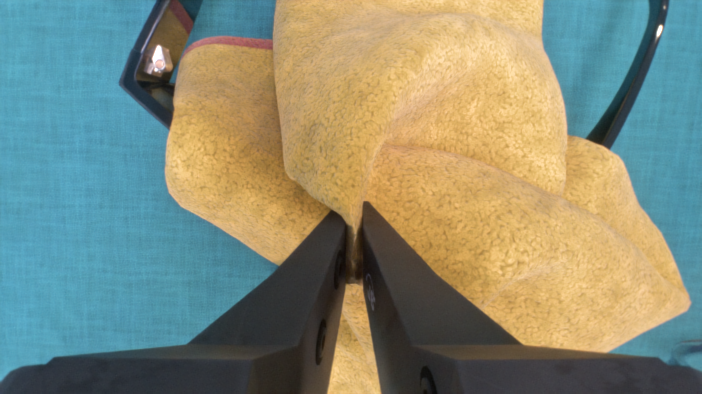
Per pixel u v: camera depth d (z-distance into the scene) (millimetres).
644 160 201
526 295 140
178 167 143
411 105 137
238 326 76
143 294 198
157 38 147
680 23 194
